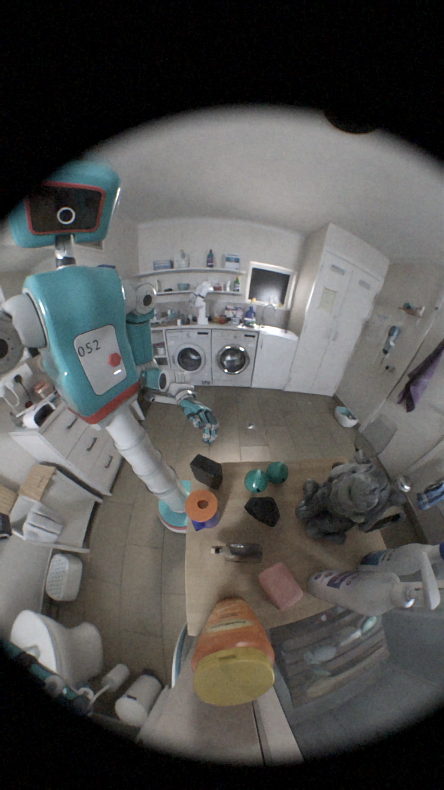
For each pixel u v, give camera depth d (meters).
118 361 0.224
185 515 0.822
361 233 0.620
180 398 0.272
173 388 0.268
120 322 0.189
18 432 0.265
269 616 0.175
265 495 0.362
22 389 0.309
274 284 1.686
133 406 1.339
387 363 1.387
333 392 2.480
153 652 0.270
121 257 0.711
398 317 1.070
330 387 2.395
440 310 0.594
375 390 1.631
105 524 0.729
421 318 0.811
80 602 0.298
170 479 0.596
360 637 0.225
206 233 0.943
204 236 0.971
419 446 1.072
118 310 0.168
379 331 1.389
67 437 0.507
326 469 0.442
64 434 0.485
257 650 0.057
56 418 0.427
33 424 0.295
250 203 0.550
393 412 1.393
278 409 1.987
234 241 1.083
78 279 0.075
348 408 2.171
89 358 0.163
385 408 1.504
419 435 1.075
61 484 0.485
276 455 1.450
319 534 0.280
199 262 1.236
